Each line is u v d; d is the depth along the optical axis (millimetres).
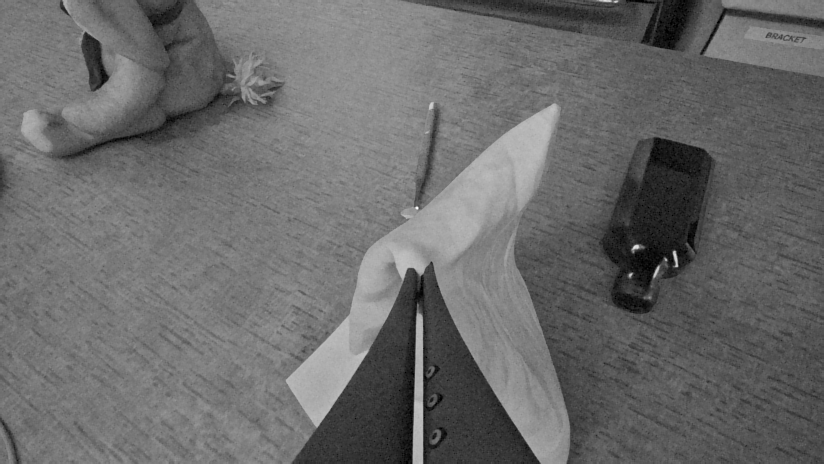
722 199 359
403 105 466
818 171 367
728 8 534
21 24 653
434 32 545
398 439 65
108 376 314
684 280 320
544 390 217
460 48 520
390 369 82
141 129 458
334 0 616
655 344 294
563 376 287
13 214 419
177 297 348
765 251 328
